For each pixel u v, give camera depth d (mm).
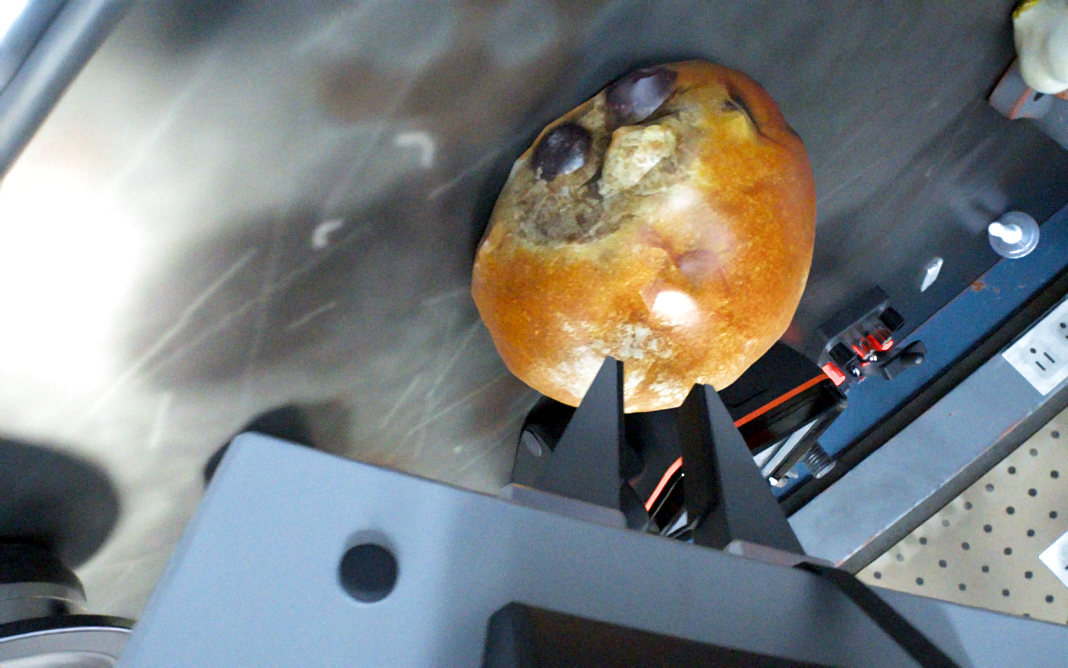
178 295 138
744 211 142
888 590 84
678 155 138
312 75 117
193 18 99
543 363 163
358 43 118
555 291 151
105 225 117
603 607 71
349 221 149
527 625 52
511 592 69
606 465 115
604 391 130
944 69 246
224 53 106
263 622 60
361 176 141
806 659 73
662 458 276
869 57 211
